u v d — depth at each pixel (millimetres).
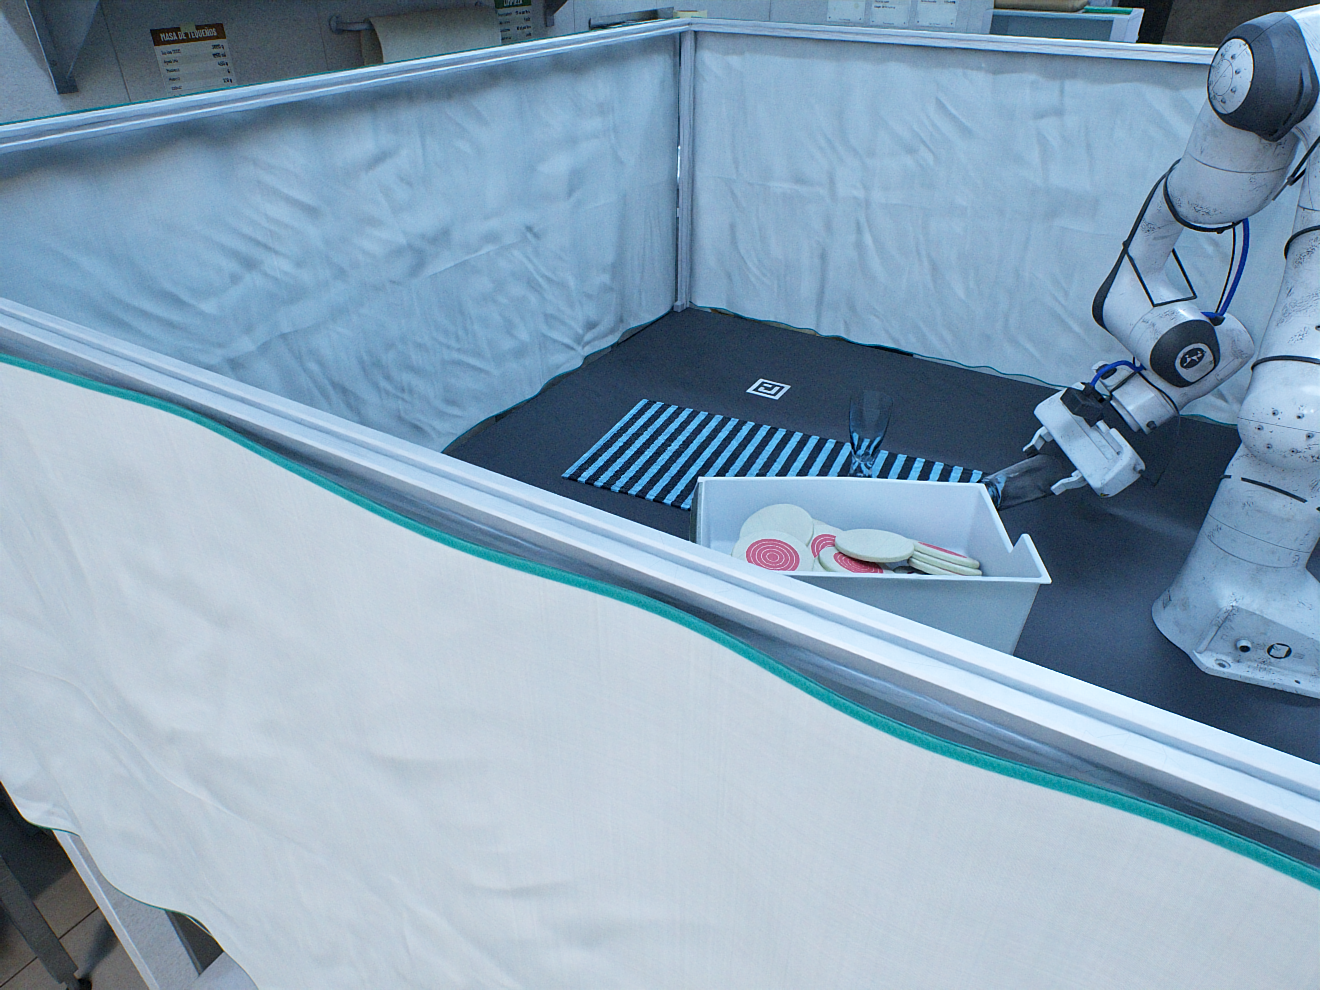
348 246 1194
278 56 1800
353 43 1939
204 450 348
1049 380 1687
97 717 629
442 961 477
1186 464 1446
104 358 379
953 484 1188
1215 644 1049
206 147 983
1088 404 1241
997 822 210
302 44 1837
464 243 1386
